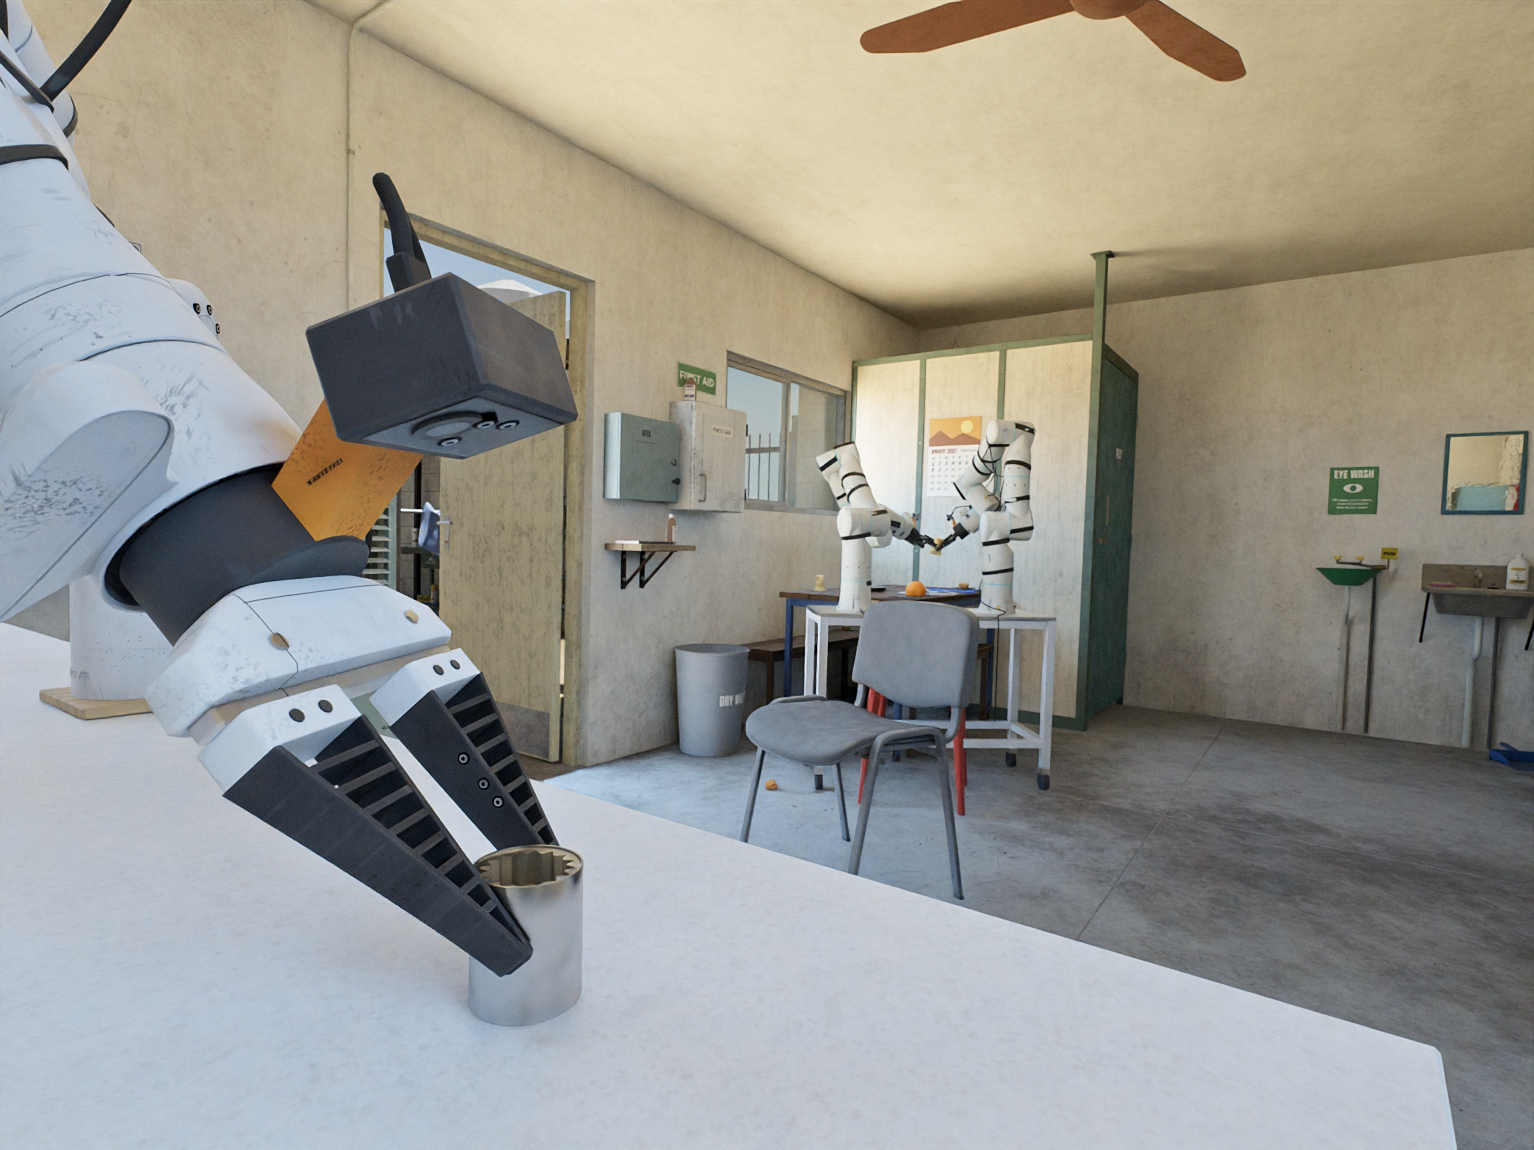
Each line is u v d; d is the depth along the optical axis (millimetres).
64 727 579
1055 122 3027
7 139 245
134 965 269
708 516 4119
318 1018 243
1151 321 5123
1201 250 4271
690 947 291
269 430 253
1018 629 3659
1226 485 4908
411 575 10029
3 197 240
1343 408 4572
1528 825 3076
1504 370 4184
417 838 238
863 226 4068
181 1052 225
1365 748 4243
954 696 2309
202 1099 207
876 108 2963
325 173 2519
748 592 4429
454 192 2880
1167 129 3056
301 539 244
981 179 3513
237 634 218
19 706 641
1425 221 3829
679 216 3835
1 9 448
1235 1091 221
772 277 4467
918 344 6005
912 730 2169
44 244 243
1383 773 3762
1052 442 4520
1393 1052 240
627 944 292
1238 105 2880
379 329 216
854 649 5265
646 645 3795
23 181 244
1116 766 3761
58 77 332
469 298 217
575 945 252
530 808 286
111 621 625
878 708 3131
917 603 2535
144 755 514
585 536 3506
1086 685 4445
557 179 3244
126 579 241
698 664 3694
